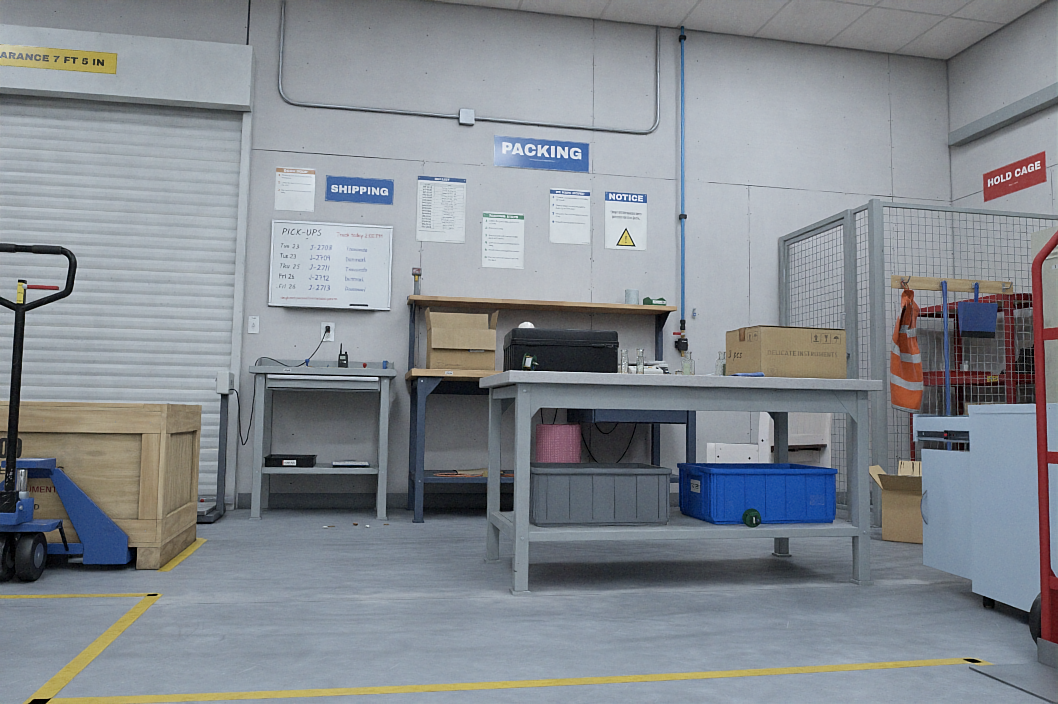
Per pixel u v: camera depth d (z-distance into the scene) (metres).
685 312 6.081
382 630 2.451
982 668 2.125
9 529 2.978
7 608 2.604
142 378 5.281
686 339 5.994
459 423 5.702
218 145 5.512
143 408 3.331
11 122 5.273
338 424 5.546
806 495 3.362
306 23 5.707
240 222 5.439
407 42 5.834
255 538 4.152
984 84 6.265
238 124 5.547
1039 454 2.213
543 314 5.874
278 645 2.271
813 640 2.409
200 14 5.573
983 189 6.247
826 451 5.031
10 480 2.936
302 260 5.566
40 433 3.267
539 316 5.867
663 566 3.575
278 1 5.681
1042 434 2.211
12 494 2.932
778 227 6.278
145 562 3.289
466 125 5.871
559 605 2.814
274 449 5.455
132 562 3.437
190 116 5.496
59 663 2.061
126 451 3.324
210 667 2.063
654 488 3.247
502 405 3.700
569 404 3.069
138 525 3.294
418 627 2.494
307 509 5.412
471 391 5.649
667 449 5.975
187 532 3.831
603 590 3.067
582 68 6.071
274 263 5.530
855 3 5.792
